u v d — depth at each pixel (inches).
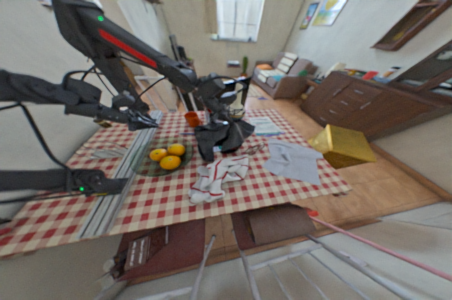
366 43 57.57
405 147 50.76
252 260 25.49
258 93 107.42
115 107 11.72
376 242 24.90
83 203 13.06
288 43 108.24
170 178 15.79
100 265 19.54
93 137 20.42
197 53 107.77
